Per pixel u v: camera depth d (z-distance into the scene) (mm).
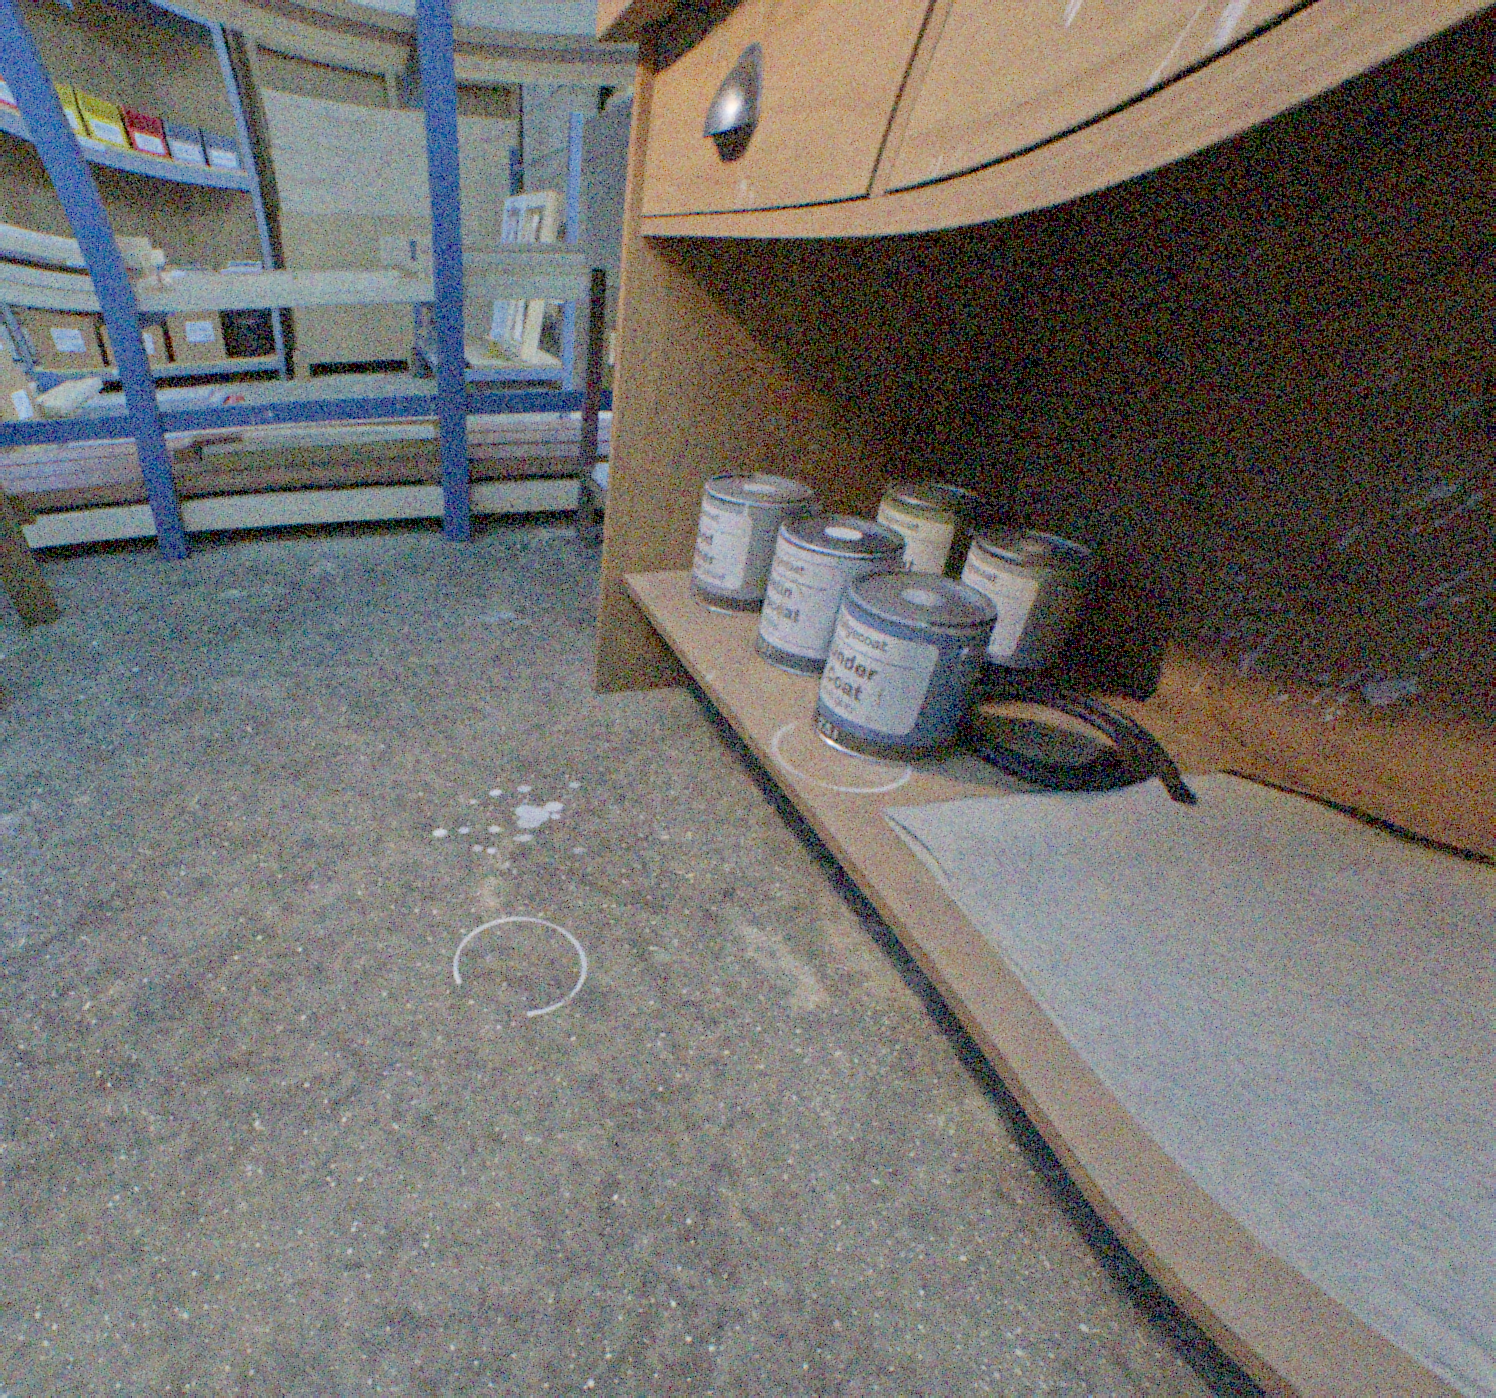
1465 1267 464
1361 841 750
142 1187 706
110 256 1542
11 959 918
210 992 885
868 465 1249
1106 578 1025
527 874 1045
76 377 3920
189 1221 683
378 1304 634
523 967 917
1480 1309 451
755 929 970
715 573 1142
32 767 1233
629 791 1197
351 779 1214
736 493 1089
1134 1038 562
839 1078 805
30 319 3805
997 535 990
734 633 1116
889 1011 873
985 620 758
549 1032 846
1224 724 902
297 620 1669
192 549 2015
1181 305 942
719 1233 682
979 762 864
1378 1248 463
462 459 1933
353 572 1887
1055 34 455
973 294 1109
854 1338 611
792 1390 582
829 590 939
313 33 1699
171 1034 840
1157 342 956
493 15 1538
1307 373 853
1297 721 845
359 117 3749
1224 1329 432
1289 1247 458
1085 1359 600
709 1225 687
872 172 564
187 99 3722
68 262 3678
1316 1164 494
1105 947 635
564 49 1647
